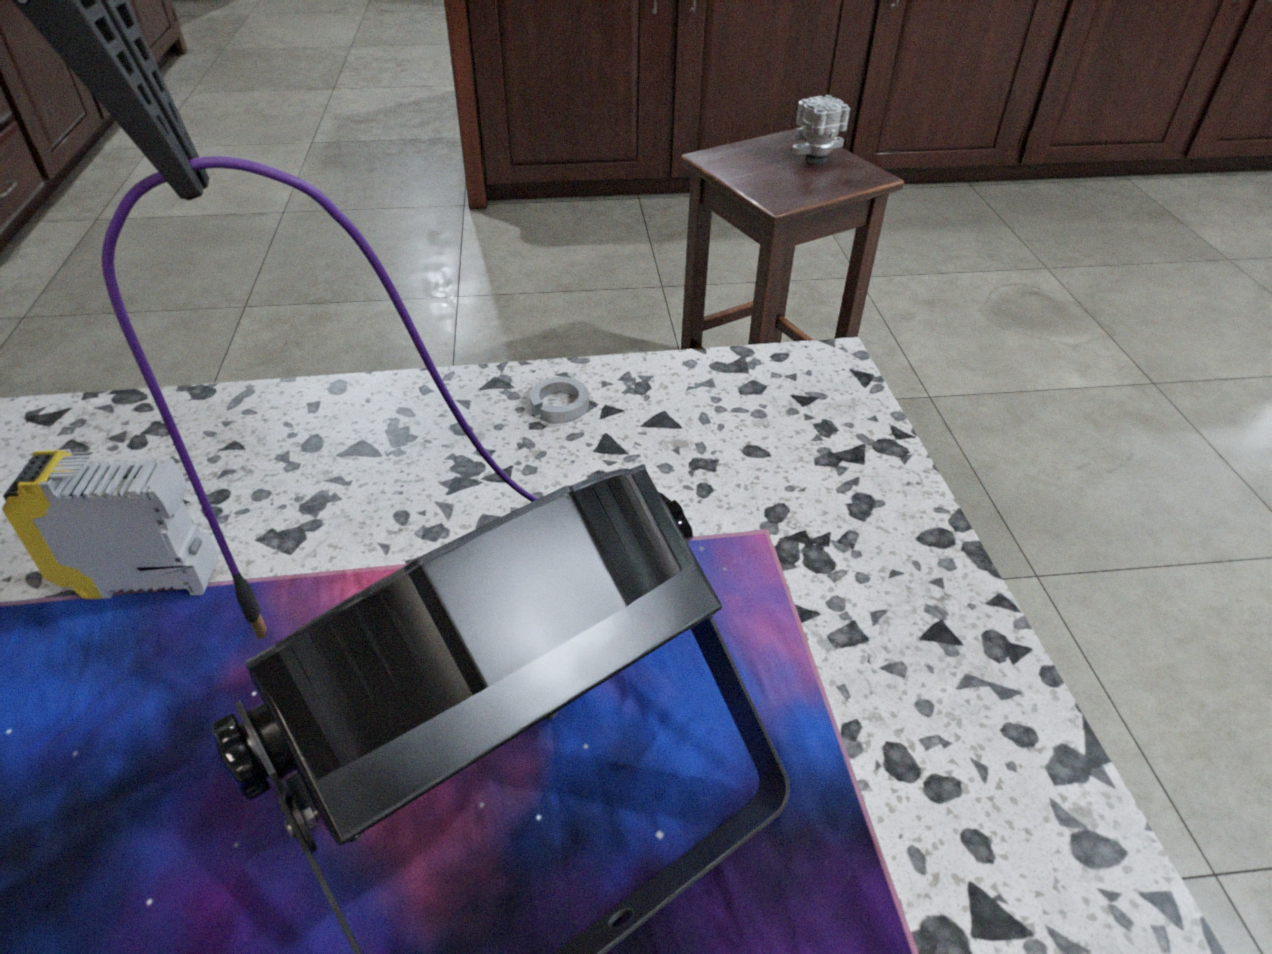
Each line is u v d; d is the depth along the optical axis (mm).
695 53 2703
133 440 710
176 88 3802
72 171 3159
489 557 331
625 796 487
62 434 715
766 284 1698
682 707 529
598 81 2726
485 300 2531
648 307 2511
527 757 504
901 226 2900
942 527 645
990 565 618
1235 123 3053
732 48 2704
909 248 2788
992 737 517
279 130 3462
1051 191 3111
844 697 536
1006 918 441
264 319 2445
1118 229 2899
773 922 438
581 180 2939
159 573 574
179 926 434
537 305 2513
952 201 3044
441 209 2961
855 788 491
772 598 593
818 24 2684
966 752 510
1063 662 1612
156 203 2974
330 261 2691
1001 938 434
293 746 337
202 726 516
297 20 4568
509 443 712
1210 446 2075
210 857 459
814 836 471
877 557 623
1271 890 1310
